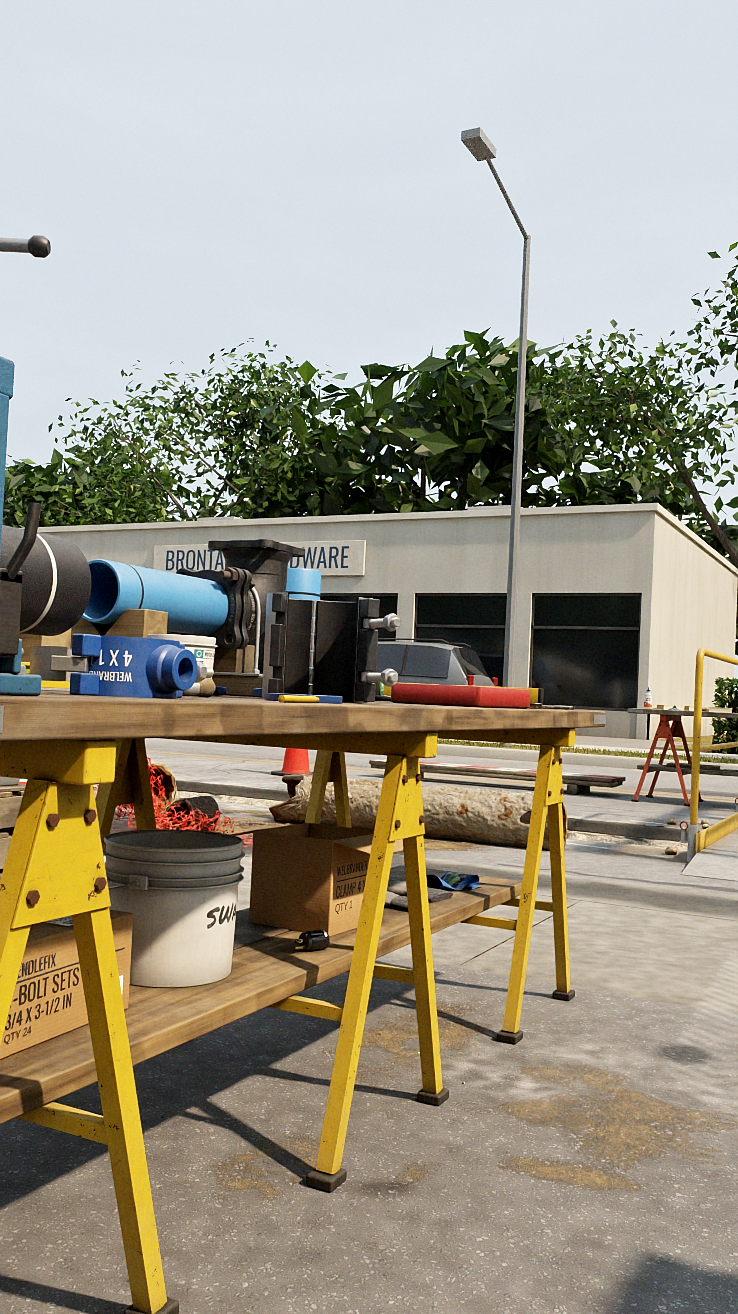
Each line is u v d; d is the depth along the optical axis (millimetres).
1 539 1176
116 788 2252
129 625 2030
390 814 1942
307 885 2278
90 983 1266
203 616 2255
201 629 2288
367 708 1718
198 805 6001
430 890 2726
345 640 2030
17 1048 1462
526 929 2643
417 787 2025
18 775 1201
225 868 1865
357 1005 1850
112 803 2242
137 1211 1328
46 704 1087
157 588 2111
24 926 1146
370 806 6298
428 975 2107
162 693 1388
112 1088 1292
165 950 1810
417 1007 2131
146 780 2338
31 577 1200
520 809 5939
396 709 1813
